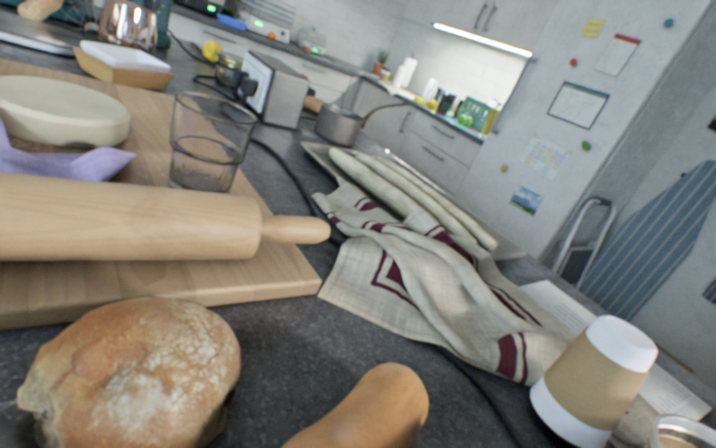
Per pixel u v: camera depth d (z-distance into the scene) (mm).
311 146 757
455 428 296
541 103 1873
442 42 3189
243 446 225
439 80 3198
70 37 755
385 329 368
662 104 1666
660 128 1797
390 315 386
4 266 248
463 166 2269
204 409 194
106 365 183
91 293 255
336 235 498
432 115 2441
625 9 1613
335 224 515
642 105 1571
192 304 226
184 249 294
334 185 653
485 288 427
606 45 1664
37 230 236
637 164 1886
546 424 319
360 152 839
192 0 2295
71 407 171
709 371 1860
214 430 214
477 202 2128
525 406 348
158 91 735
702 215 1846
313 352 308
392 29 3600
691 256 1927
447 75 3136
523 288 558
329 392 281
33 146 380
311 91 1211
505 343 376
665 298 2001
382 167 751
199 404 191
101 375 181
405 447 220
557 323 498
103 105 450
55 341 194
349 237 507
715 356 1846
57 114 387
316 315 348
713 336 1854
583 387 301
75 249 253
